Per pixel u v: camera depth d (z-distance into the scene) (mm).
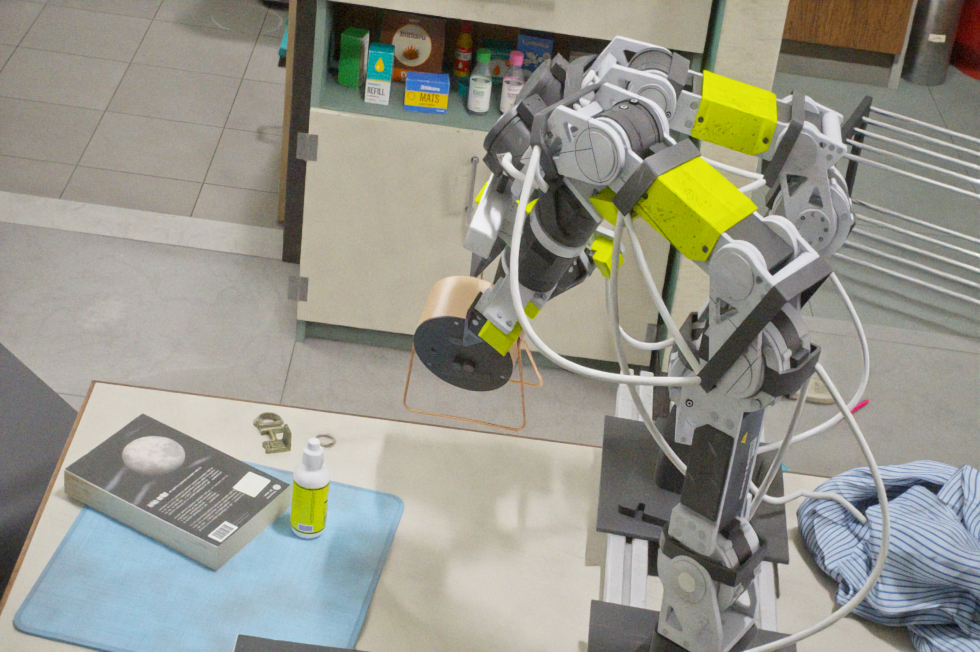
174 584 1711
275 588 1726
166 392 1990
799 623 1797
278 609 1700
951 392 3768
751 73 3194
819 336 3894
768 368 1420
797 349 1437
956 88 5268
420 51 3465
